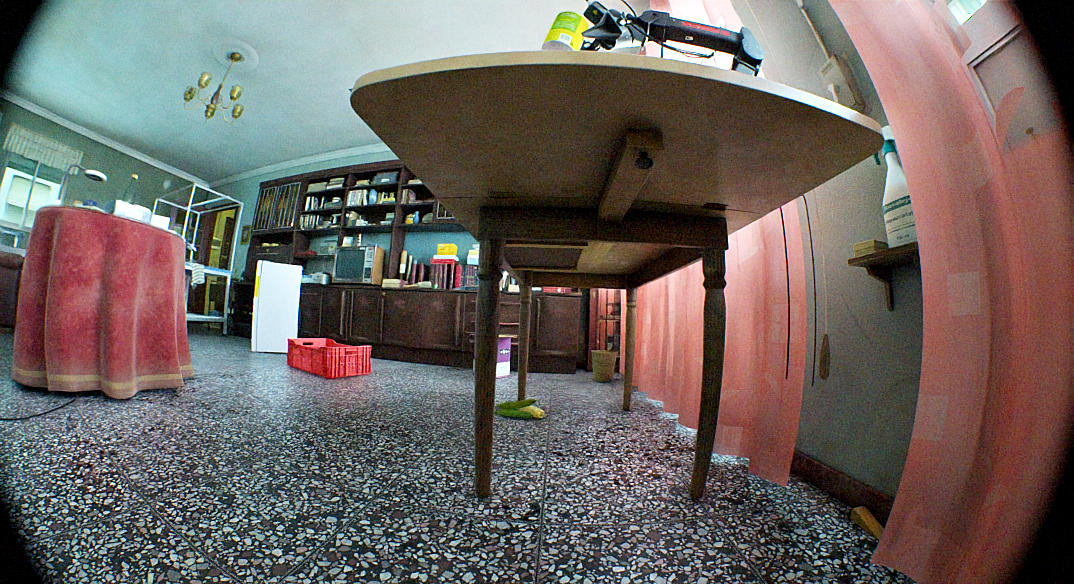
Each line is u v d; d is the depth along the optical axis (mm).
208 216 3846
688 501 651
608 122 392
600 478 826
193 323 3643
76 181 1362
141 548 171
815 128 297
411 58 2192
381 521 539
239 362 1785
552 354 2794
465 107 372
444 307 2917
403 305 2954
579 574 429
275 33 1563
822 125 286
